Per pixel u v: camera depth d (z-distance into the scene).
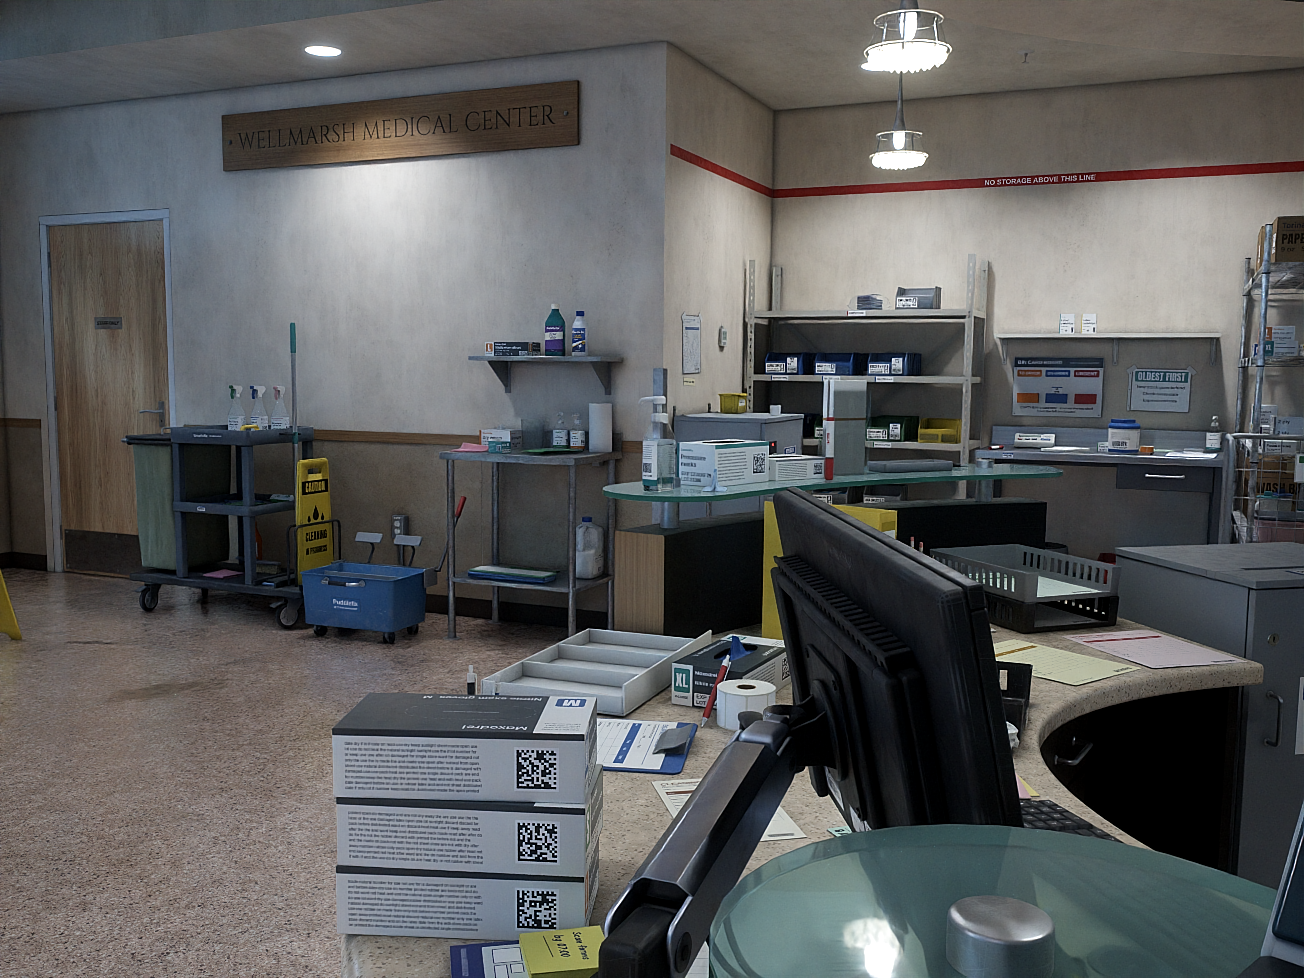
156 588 6.274
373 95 6.126
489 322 5.973
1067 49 5.536
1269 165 5.920
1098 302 6.300
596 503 5.822
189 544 6.254
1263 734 2.368
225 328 6.666
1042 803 1.451
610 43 5.507
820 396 6.959
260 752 3.998
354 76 6.162
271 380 6.569
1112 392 6.314
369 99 6.138
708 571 2.403
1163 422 6.227
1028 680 1.952
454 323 6.056
